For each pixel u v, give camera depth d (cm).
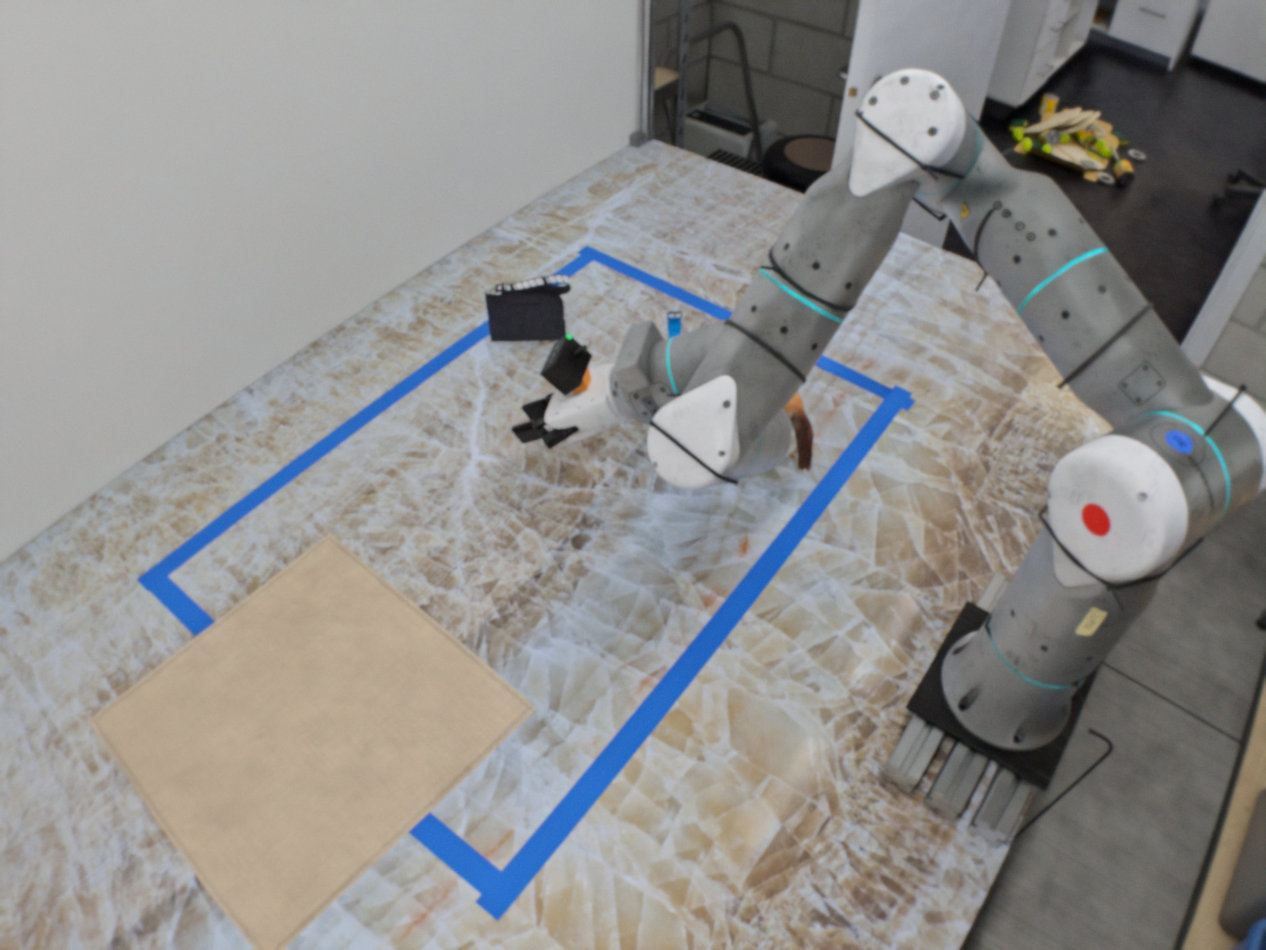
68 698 98.1
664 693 101.0
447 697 100.1
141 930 80.5
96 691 99.0
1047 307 73.6
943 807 89.5
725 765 95.0
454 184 152.9
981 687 90.2
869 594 110.6
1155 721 186.3
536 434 115.5
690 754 95.9
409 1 124.2
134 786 91.1
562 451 127.0
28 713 96.4
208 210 114.6
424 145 142.3
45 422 108.3
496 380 137.2
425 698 100.0
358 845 88.0
